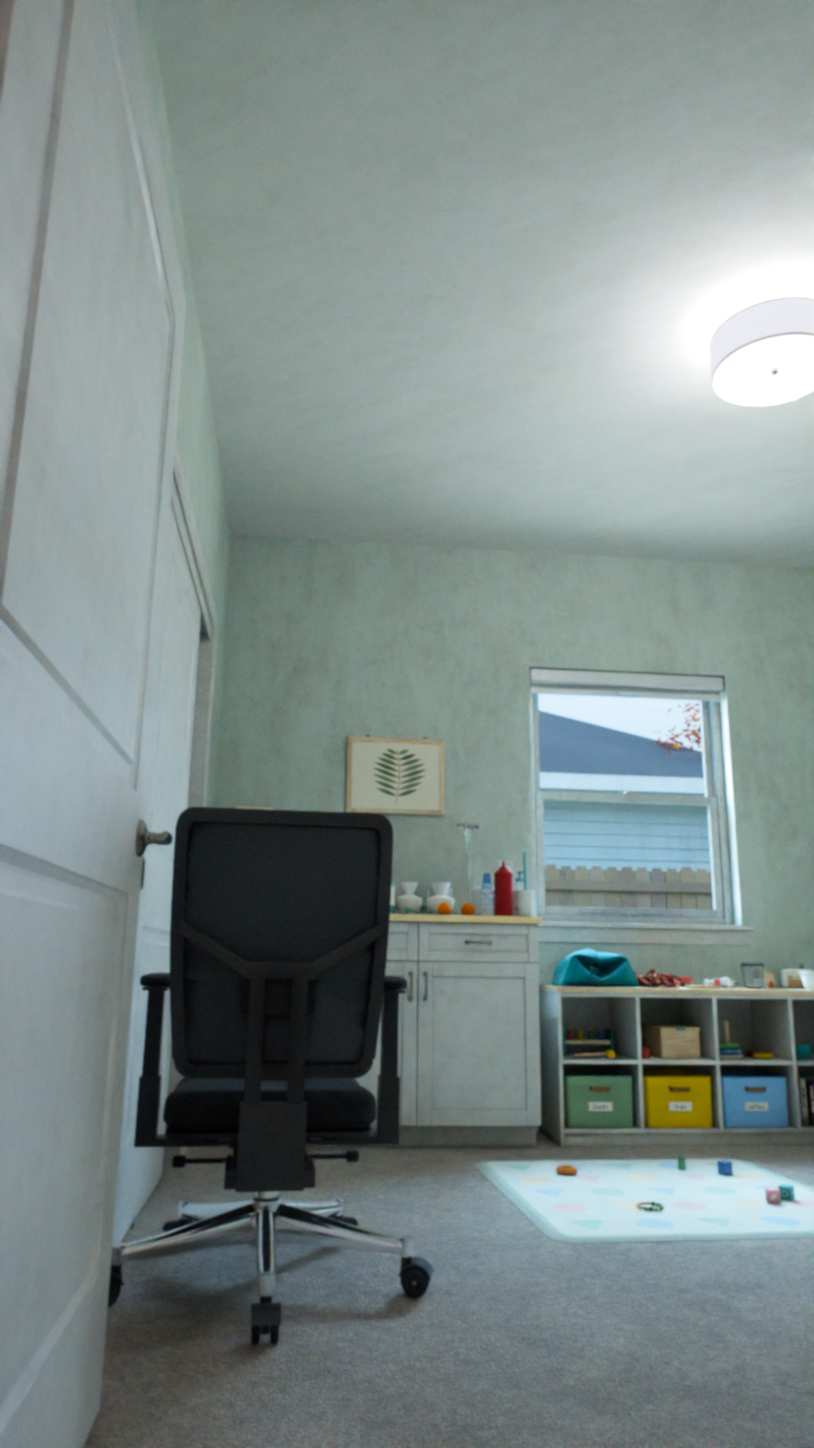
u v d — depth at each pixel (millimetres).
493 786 4563
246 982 2089
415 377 3431
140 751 1661
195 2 2096
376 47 2193
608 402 3565
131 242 1422
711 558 4916
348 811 4445
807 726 4801
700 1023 4163
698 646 4842
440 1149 3760
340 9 2106
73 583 1158
